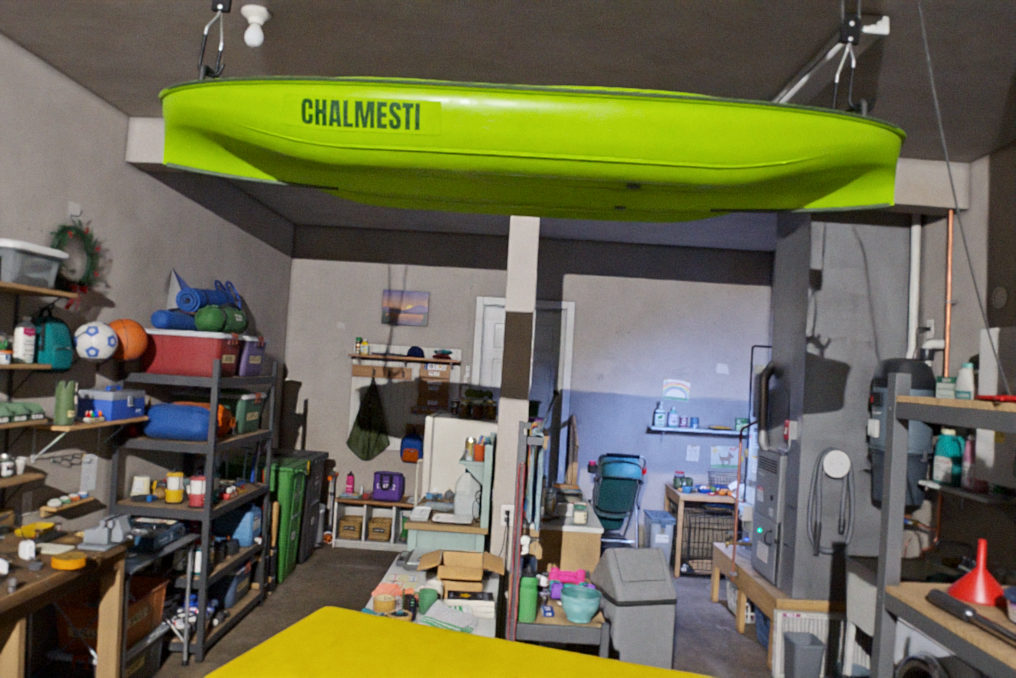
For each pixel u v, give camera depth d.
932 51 2.561
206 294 4.258
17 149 3.034
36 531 2.852
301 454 5.987
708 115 1.404
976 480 3.353
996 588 1.388
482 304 6.906
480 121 1.410
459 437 4.681
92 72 3.275
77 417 3.555
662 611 3.598
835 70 2.665
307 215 6.513
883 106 3.120
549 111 1.398
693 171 1.454
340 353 6.939
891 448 1.510
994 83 2.776
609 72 2.992
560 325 6.990
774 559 4.483
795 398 4.398
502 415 3.826
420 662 1.112
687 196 1.664
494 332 6.998
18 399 3.150
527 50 2.832
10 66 2.942
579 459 6.841
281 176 1.708
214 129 1.581
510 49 2.832
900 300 4.280
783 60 2.752
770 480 4.652
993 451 3.022
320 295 6.967
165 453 4.606
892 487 1.501
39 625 3.356
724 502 6.472
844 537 4.233
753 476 5.246
